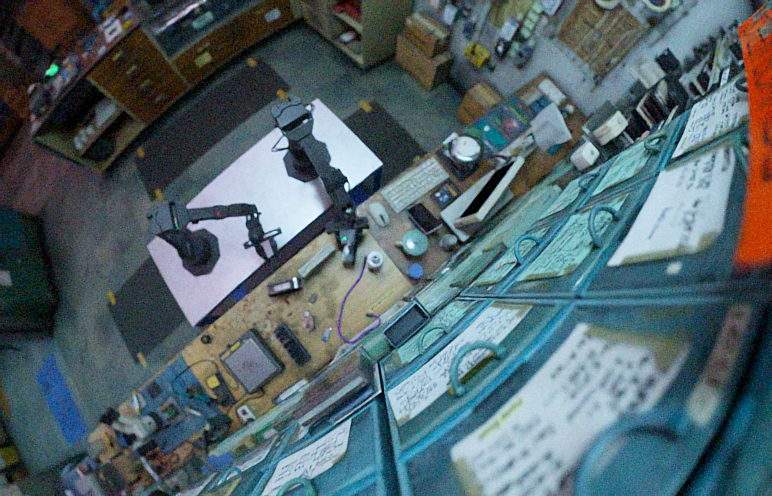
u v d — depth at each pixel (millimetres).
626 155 351
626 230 194
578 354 139
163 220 746
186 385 1059
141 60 1491
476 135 1214
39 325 1641
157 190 1998
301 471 258
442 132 2048
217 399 1054
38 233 1921
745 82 100
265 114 2086
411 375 328
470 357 261
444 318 458
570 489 71
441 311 519
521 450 111
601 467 68
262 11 1872
